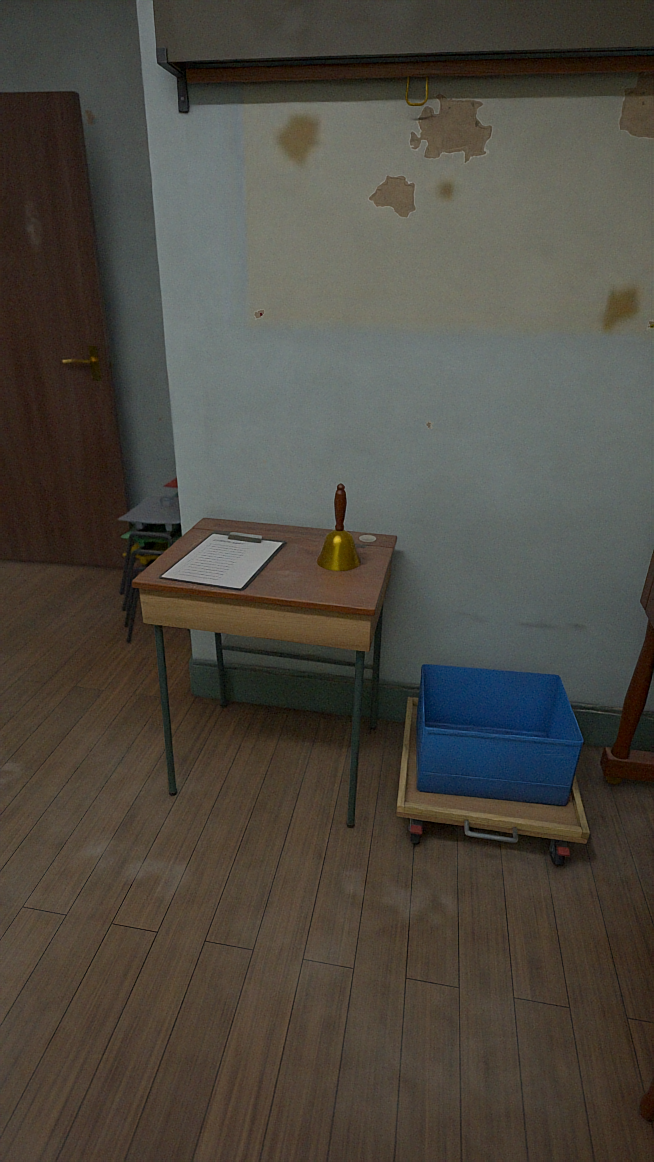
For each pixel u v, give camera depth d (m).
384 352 1.683
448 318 1.620
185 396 1.830
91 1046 1.246
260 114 1.501
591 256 1.507
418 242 1.558
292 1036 1.270
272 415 1.809
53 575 3.161
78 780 1.898
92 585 3.069
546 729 1.925
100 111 2.604
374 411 1.754
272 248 1.622
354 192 1.536
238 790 1.873
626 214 1.459
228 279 1.673
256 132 1.518
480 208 1.505
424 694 1.928
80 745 2.038
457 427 1.733
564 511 1.781
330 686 2.159
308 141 1.507
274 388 1.775
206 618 1.559
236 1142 1.112
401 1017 1.306
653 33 1.233
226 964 1.401
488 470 1.769
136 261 2.834
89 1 2.448
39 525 3.189
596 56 1.314
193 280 1.689
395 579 1.964
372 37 1.312
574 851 1.693
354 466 1.832
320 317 1.673
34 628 2.694
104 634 2.659
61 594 2.979
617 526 1.773
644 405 1.627
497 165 1.463
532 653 1.991
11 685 2.323
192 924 1.486
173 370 1.803
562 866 1.649
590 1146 1.114
